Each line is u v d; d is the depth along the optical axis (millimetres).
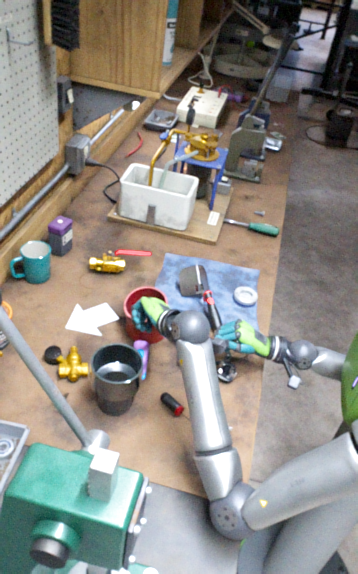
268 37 2549
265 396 2345
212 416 881
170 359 1231
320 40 8473
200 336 913
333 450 780
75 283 1405
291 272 3144
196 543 898
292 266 3196
